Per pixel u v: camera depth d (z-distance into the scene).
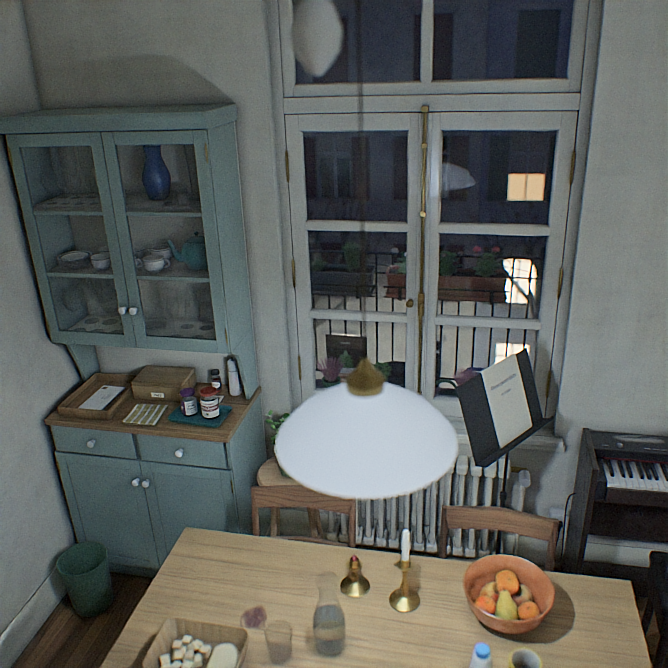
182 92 2.545
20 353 2.663
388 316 2.812
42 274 2.655
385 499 3.059
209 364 3.001
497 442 2.325
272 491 2.329
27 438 2.733
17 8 2.513
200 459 2.696
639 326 2.532
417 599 1.966
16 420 2.659
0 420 2.565
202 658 1.799
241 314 2.723
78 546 2.950
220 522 2.820
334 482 1.243
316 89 2.500
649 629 2.716
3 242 2.527
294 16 1.070
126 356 3.085
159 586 2.061
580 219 2.432
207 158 2.298
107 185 2.429
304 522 3.285
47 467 2.877
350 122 2.513
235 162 2.557
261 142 2.560
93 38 2.532
